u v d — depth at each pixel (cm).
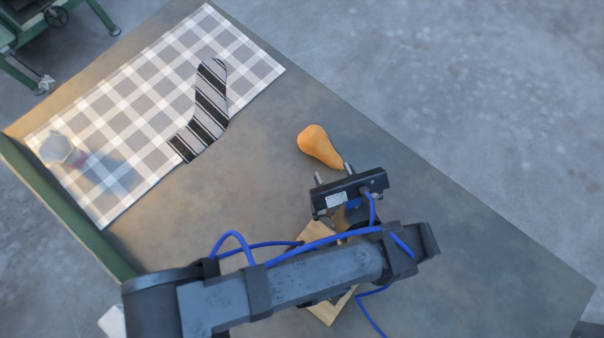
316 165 72.4
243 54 81.2
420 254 45.0
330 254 36.1
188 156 72.6
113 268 58.6
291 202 69.8
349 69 179.5
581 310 63.2
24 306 142.1
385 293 64.1
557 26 188.2
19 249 149.5
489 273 65.3
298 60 181.4
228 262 66.0
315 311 61.7
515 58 181.6
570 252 149.0
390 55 182.4
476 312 63.1
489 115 170.6
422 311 63.1
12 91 175.1
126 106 76.7
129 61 80.5
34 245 150.1
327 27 188.4
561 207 155.4
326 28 188.2
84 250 149.3
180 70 79.8
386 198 70.1
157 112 76.2
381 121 169.6
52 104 77.2
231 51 81.5
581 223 153.1
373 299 63.8
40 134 74.4
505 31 187.3
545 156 163.5
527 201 156.3
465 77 177.8
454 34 186.7
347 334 61.9
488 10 191.9
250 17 190.6
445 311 63.1
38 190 62.5
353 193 49.3
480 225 68.3
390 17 190.6
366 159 72.9
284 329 62.1
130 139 74.0
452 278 65.0
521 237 67.5
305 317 62.8
